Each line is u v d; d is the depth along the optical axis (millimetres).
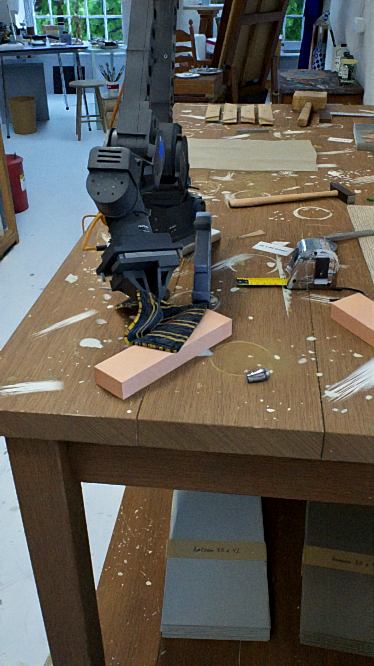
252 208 1307
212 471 807
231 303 938
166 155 1007
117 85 5829
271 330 867
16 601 1486
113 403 725
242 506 1451
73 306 934
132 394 739
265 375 751
